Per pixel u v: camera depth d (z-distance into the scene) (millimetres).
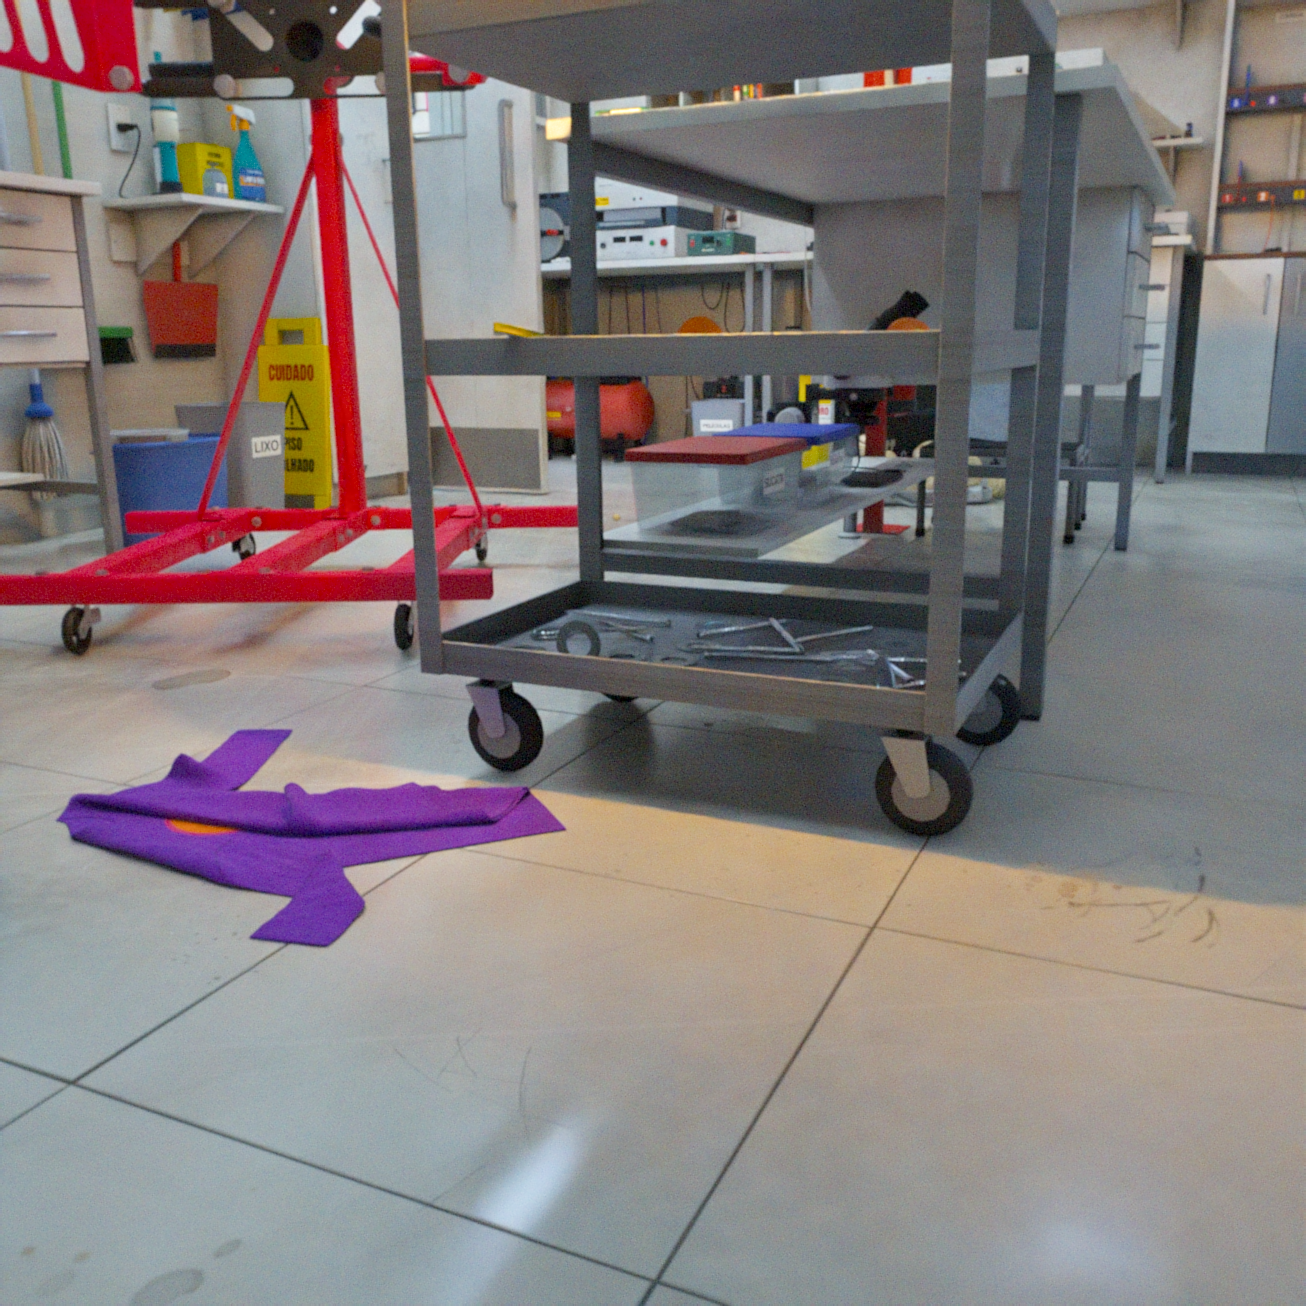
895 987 966
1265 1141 775
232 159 3673
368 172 3799
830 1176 750
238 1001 960
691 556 1794
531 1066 869
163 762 1515
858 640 1536
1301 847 1215
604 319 5587
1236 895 1114
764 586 2533
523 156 3825
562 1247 696
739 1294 658
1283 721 1609
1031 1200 726
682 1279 669
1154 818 1294
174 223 3421
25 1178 758
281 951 1038
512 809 1338
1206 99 4395
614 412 5072
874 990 962
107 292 3441
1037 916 1080
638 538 1868
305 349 3679
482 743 1457
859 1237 698
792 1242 695
